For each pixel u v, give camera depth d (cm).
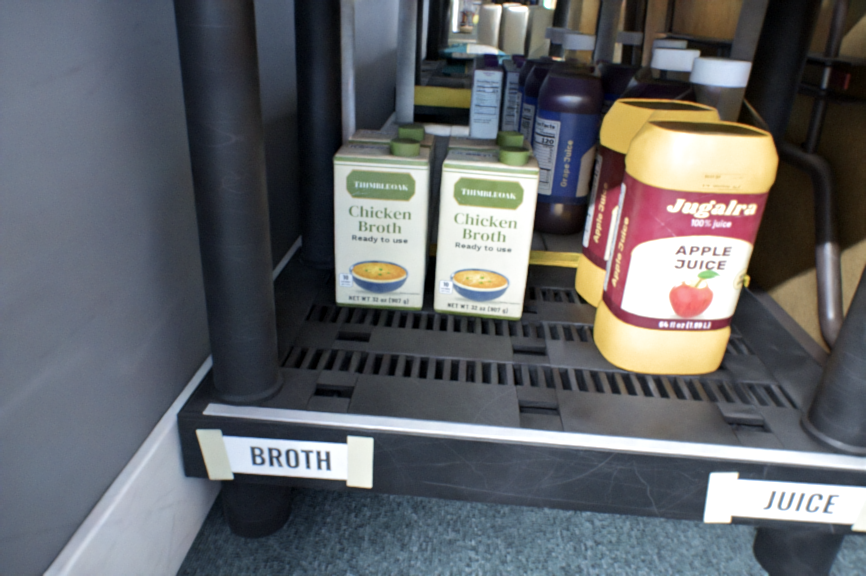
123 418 42.2
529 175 56.8
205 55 37.4
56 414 34.9
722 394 54.9
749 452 46.1
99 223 37.7
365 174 58.1
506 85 119.0
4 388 30.6
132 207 41.3
